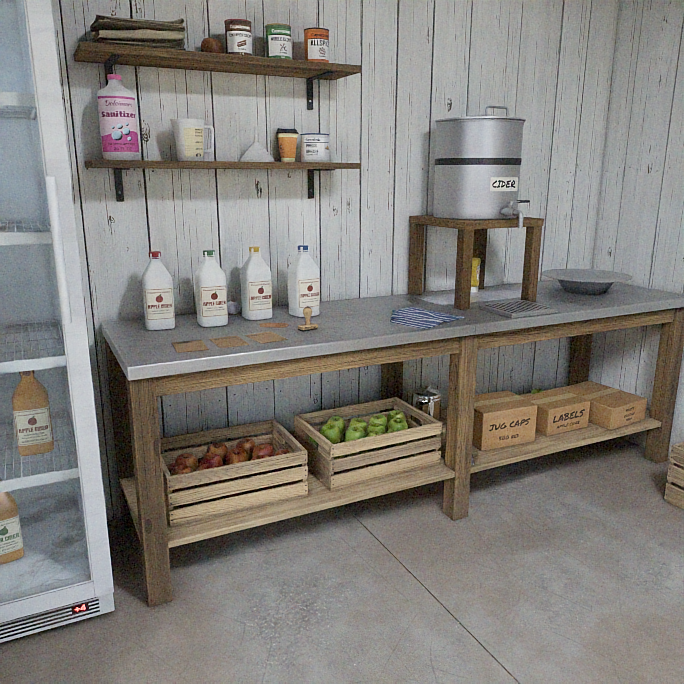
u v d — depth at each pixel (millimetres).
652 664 1701
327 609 1910
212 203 2294
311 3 2287
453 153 2396
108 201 2141
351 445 2196
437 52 2549
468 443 2337
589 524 2375
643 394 3013
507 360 3104
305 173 2424
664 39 2717
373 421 2451
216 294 2122
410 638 1792
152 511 1851
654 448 2871
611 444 3076
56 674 1665
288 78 2312
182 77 2152
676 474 2483
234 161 2076
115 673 1667
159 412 2389
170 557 2167
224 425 2517
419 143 2609
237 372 1884
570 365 3265
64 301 1516
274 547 2225
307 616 1880
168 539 1912
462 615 1885
